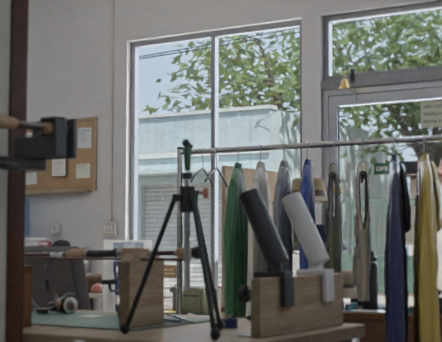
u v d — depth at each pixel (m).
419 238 3.622
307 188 3.779
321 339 2.126
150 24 7.970
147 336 2.014
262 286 1.995
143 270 2.210
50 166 8.434
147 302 2.217
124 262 2.178
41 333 2.075
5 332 2.030
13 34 2.080
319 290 2.204
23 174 2.088
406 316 3.597
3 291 2.031
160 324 2.256
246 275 4.241
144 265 2.214
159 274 2.260
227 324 2.193
